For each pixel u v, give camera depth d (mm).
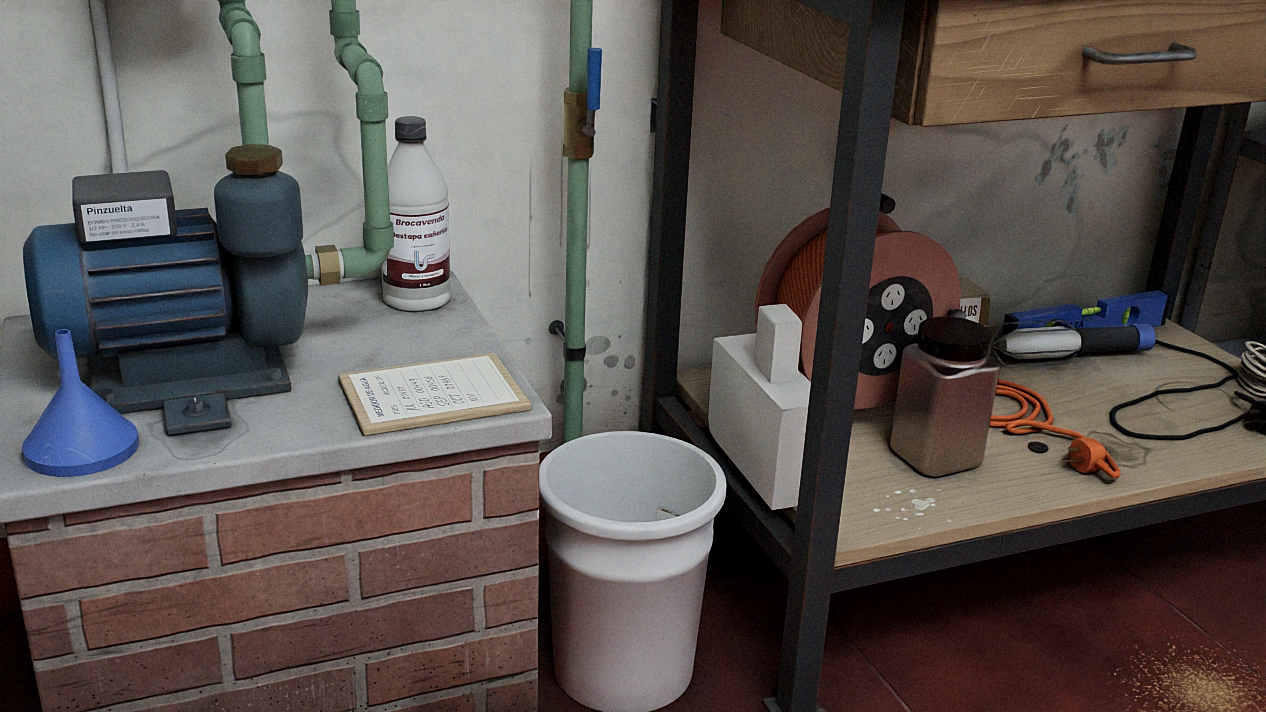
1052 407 1744
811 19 1350
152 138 1445
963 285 1859
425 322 1492
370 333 1460
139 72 1412
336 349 1419
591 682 1482
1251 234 2149
